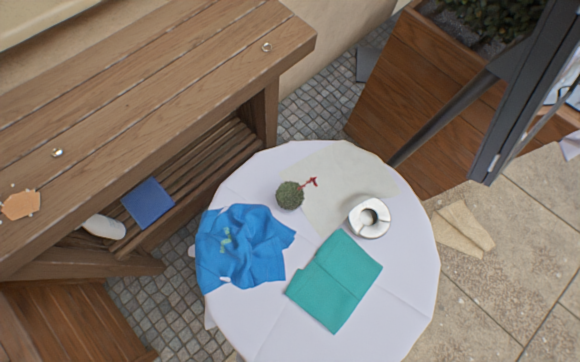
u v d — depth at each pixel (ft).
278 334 1.995
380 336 2.004
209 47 2.061
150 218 3.170
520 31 2.304
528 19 2.238
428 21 2.777
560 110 2.457
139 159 1.749
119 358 3.308
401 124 3.951
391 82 3.581
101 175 1.707
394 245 2.231
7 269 1.623
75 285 3.628
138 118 1.849
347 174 2.425
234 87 1.946
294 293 2.052
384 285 2.128
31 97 1.878
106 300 3.960
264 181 2.381
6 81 2.020
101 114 1.850
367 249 2.216
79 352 2.885
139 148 1.774
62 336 2.856
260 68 2.007
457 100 2.215
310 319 2.037
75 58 1.995
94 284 4.005
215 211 2.264
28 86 1.906
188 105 1.889
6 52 1.848
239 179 2.373
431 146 3.791
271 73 2.096
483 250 4.602
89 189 1.675
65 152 1.753
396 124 4.029
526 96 1.378
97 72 1.964
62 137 1.787
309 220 2.278
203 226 2.227
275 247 2.147
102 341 3.279
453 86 2.975
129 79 1.947
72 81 1.930
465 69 2.765
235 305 2.048
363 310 2.066
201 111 1.875
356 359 1.945
